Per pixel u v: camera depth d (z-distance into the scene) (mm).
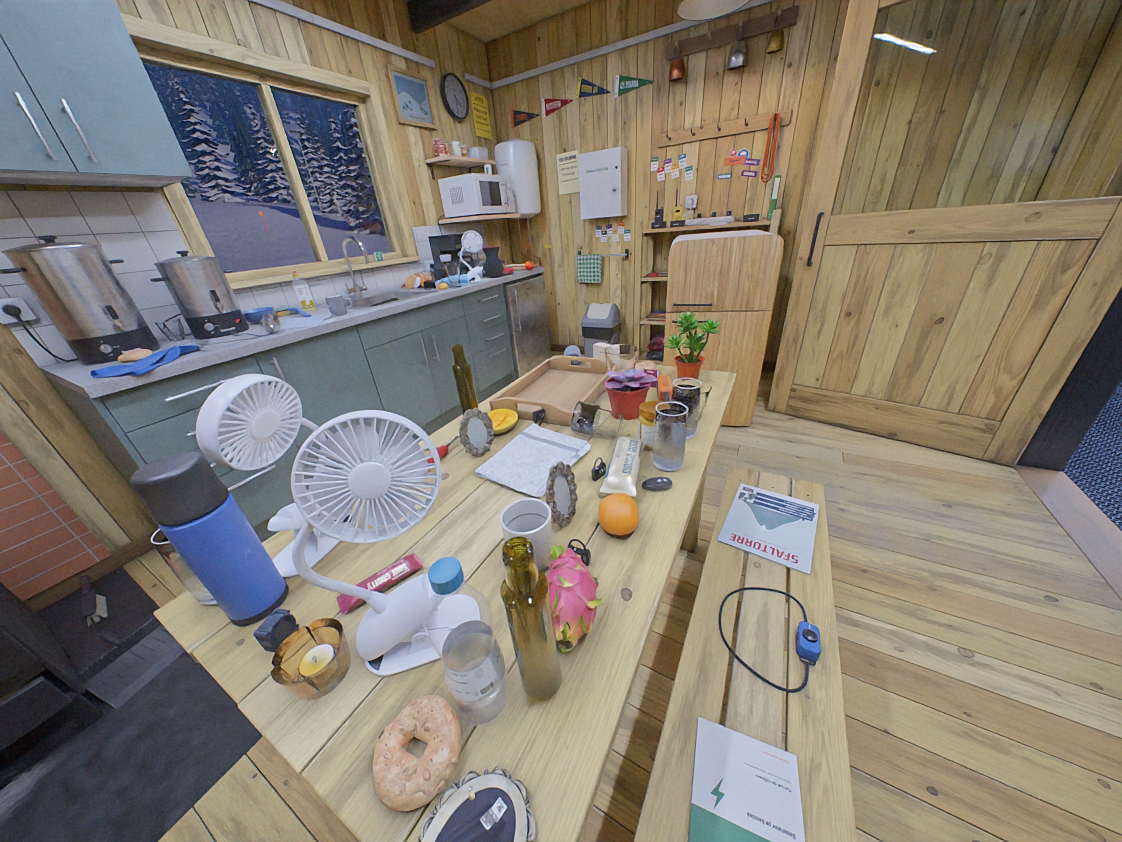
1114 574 1297
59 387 1406
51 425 1489
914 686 1053
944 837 804
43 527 1499
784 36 2258
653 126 2769
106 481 1643
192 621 565
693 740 628
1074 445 1711
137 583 1619
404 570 599
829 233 1945
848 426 2227
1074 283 1500
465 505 752
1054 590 1264
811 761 592
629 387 999
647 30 2549
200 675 1242
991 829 808
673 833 536
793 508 1076
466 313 2582
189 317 1609
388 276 2646
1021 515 1559
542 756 388
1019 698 1009
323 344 1788
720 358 2173
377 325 2016
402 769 367
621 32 2623
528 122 3182
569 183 3233
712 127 2591
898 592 1303
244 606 535
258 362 1572
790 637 764
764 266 1900
